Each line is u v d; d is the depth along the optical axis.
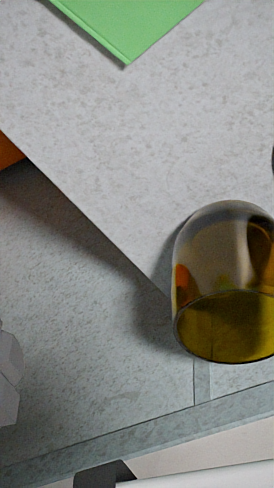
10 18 0.454
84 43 0.464
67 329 0.703
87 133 0.512
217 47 0.464
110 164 0.530
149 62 0.472
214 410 0.557
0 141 0.851
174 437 0.563
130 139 0.514
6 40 0.465
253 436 0.532
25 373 0.700
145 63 0.473
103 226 0.572
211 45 0.463
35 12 0.451
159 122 0.504
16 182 0.900
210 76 0.478
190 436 0.556
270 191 0.543
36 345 0.714
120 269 0.709
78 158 0.527
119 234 0.577
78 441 0.618
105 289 0.705
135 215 0.563
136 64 0.473
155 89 0.486
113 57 0.471
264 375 0.555
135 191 0.547
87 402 0.637
